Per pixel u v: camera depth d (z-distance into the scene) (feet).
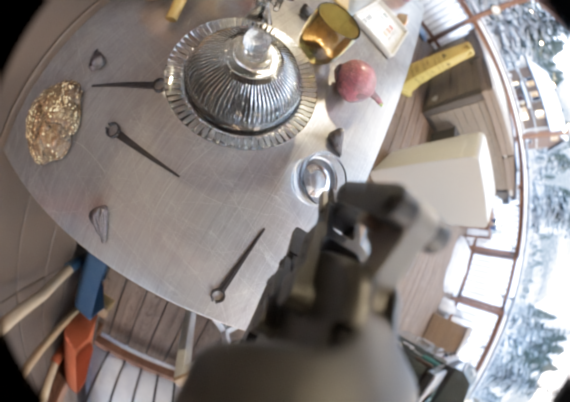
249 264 0.785
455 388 2.278
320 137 0.923
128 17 0.465
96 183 0.512
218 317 0.725
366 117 1.061
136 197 0.591
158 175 0.626
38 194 0.358
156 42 0.564
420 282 6.514
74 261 1.223
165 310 2.964
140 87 0.561
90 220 0.464
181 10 0.551
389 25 1.223
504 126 4.118
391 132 5.477
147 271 0.606
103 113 0.503
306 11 0.825
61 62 0.325
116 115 0.532
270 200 0.820
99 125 0.500
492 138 4.949
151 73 0.578
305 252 0.256
